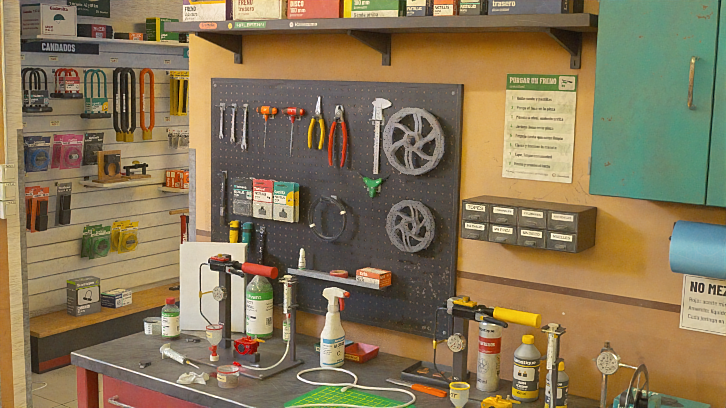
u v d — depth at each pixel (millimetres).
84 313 5498
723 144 1964
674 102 2014
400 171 2672
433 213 2672
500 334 2485
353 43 2793
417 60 2670
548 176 2469
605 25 2085
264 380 2545
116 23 5742
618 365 2065
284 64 2957
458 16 2310
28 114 5262
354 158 2813
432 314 2711
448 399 2406
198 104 3197
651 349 2359
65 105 5476
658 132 2042
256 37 3012
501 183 2557
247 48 3040
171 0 6143
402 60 2699
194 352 2759
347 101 2805
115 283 5953
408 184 2710
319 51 2870
